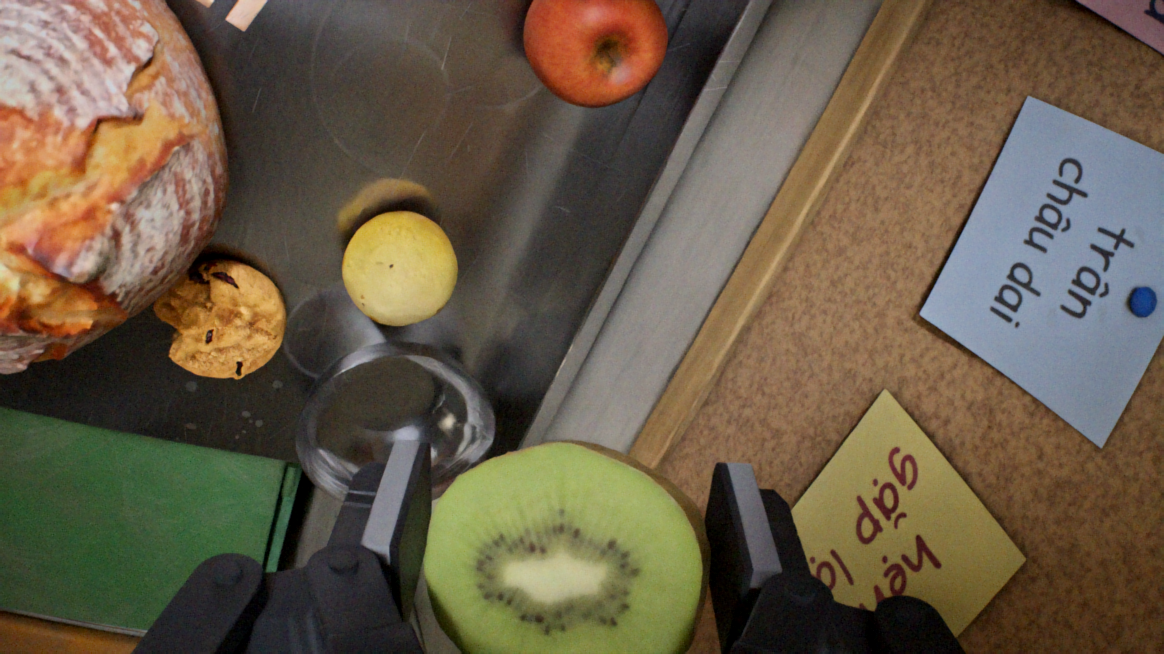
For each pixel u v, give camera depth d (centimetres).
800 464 29.6
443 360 44.4
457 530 17.4
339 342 46.3
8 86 24.0
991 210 24.0
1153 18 19.7
